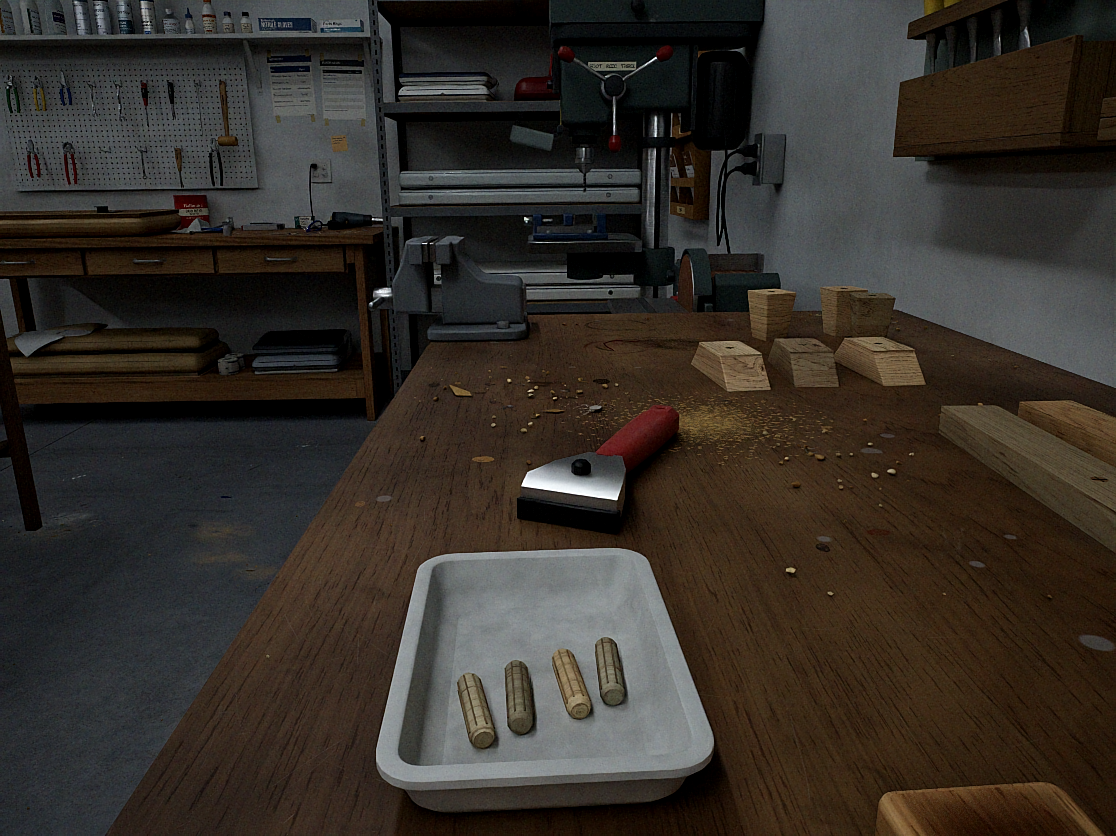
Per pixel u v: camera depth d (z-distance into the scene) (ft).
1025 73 2.673
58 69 13.160
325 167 13.709
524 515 1.661
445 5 12.135
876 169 4.481
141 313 14.324
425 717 1.007
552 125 13.638
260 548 8.352
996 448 1.899
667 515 1.677
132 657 6.452
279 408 13.539
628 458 1.831
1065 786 0.922
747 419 2.337
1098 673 1.130
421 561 1.487
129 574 7.828
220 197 13.830
